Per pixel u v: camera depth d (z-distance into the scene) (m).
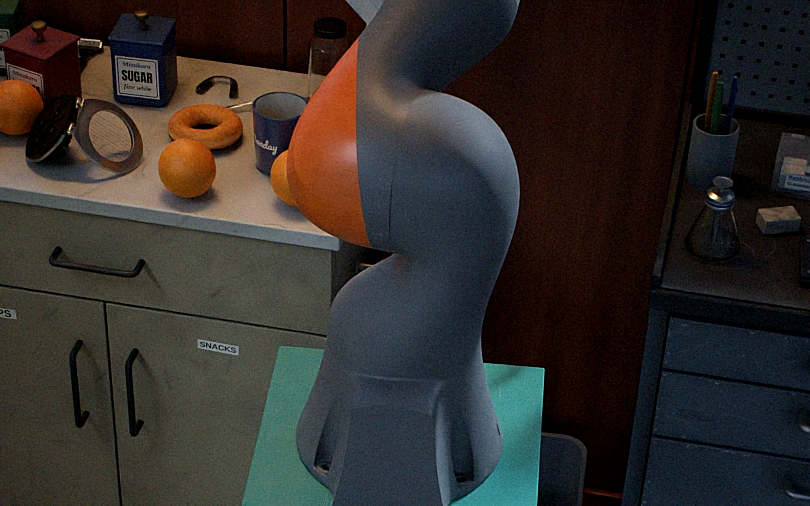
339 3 2.789
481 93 2.838
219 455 2.817
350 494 2.106
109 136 2.680
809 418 2.463
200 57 2.892
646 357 2.476
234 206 2.558
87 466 2.884
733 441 2.511
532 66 2.794
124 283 2.646
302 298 2.603
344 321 2.070
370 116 1.920
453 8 1.960
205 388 2.739
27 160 2.621
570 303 3.048
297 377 2.306
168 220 2.551
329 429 2.145
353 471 2.084
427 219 1.924
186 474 2.854
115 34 2.689
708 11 2.621
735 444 2.513
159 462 2.849
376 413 2.029
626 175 2.879
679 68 2.750
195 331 2.676
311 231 2.521
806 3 2.592
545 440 3.057
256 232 2.535
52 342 2.740
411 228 1.933
